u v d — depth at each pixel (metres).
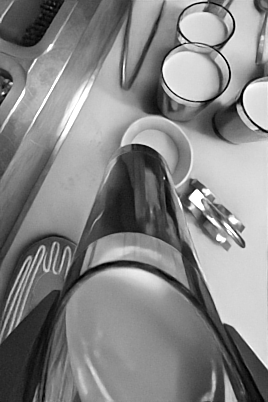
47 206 0.389
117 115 0.423
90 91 0.443
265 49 0.432
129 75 0.445
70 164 0.405
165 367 0.117
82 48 0.382
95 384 0.120
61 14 0.377
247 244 0.347
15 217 0.394
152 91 0.430
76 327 0.121
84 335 0.121
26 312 0.331
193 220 0.360
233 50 0.438
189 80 0.300
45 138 0.383
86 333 0.121
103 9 0.402
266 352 0.324
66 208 0.384
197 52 0.310
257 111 0.287
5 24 0.399
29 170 0.374
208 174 0.377
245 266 0.341
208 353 0.115
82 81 0.437
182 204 0.368
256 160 0.376
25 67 0.357
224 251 0.346
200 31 0.328
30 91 0.343
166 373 0.117
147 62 0.449
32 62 0.359
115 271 0.119
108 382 0.120
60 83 0.357
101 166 0.398
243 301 0.333
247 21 0.453
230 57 0.434
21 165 0.344
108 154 0.403
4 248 0.390
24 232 0.381
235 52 0.436
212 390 0.115
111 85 0.442
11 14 0.403
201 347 0.115
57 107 0.380
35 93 0.341
